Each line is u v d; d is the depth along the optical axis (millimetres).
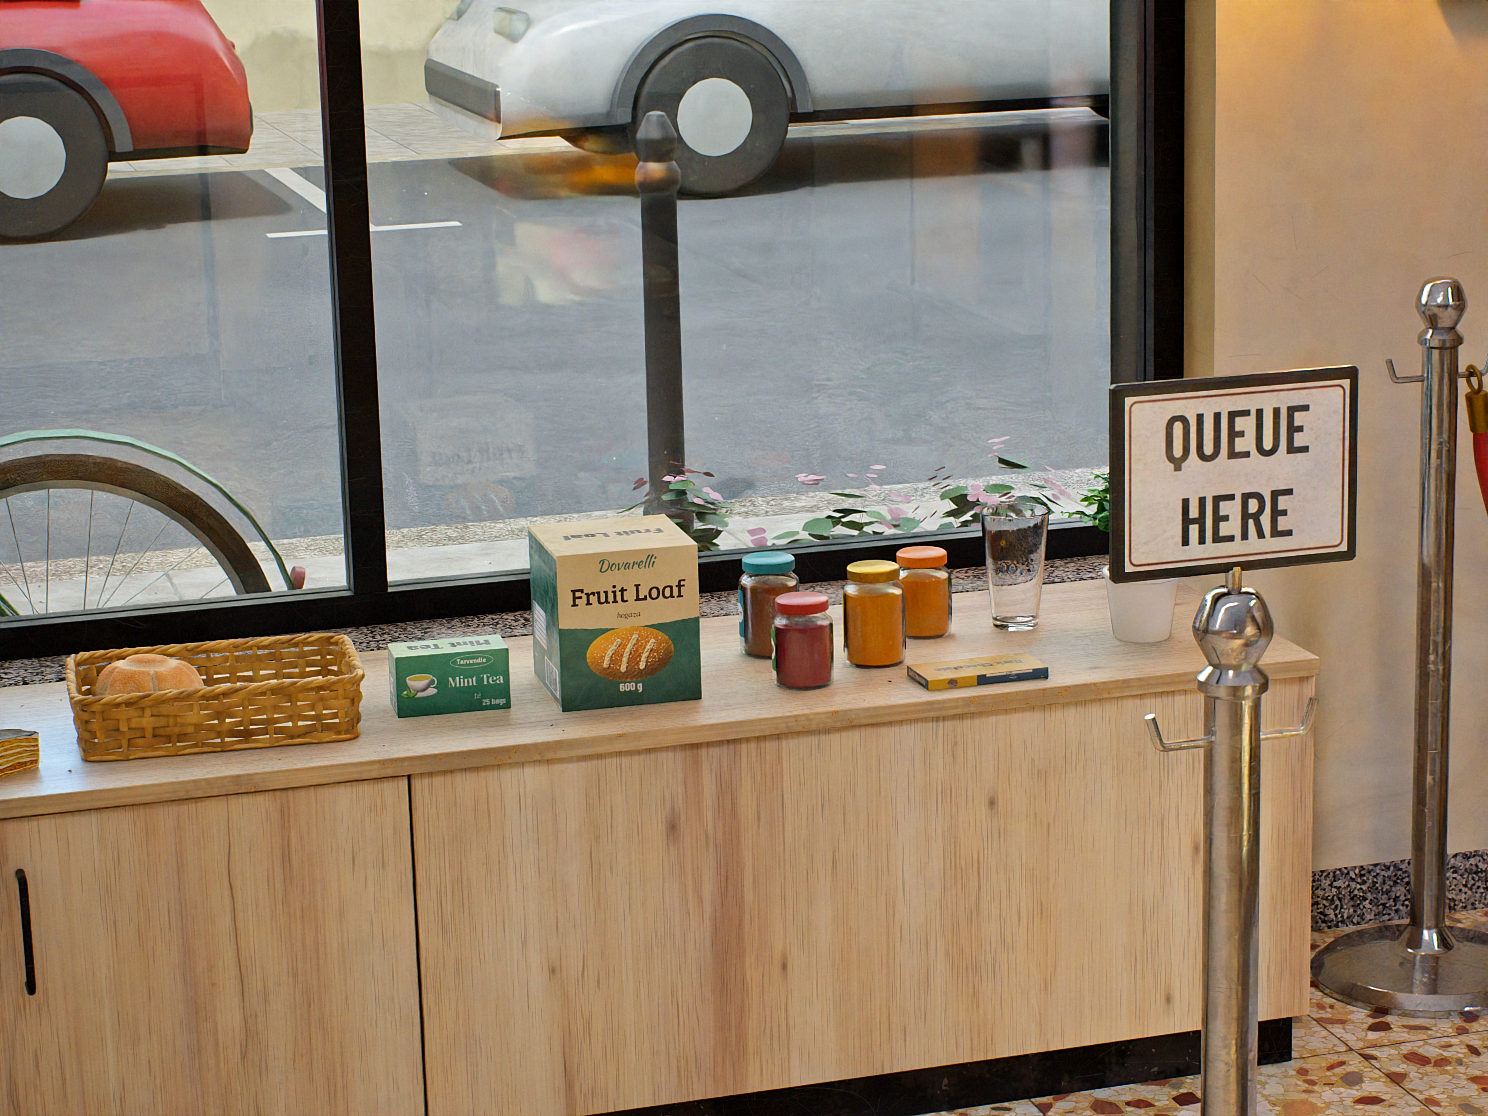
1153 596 4206
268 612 4360
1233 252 4532
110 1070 3821
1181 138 4583
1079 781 4094
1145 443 2750
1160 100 4562
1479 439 4439
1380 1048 4358
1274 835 4188
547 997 3955
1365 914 4812
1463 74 4573
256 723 3866
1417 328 4635
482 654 3987
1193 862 4164
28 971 3727
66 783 3759
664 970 3991
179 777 3771
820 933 4039
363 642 4320
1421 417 4419
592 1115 4059
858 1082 4152
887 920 4060
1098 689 4062
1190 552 2783
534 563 4081
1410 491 4686
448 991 3918
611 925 3959
